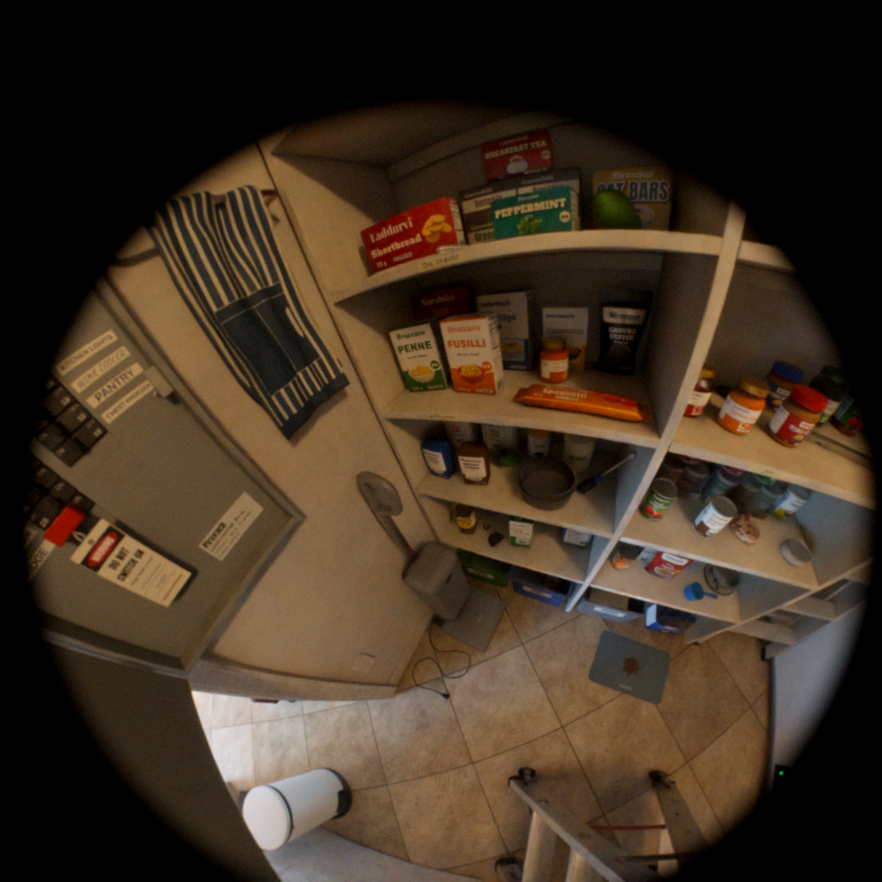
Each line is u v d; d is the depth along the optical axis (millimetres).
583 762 787
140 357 176
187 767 149
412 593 1151
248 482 363
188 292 202
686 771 617
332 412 563
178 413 241
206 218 164
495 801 762
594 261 401
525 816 695
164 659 247
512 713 1001
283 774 922
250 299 280
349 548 730
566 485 741
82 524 157
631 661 997
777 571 417
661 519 616
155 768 119
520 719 976
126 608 210
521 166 257
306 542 586
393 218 326
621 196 199
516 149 232
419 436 846
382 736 1028
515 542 1051
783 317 263
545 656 1133
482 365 524
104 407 158
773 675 658
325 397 459
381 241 368
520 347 585
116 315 126
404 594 1087
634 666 974
